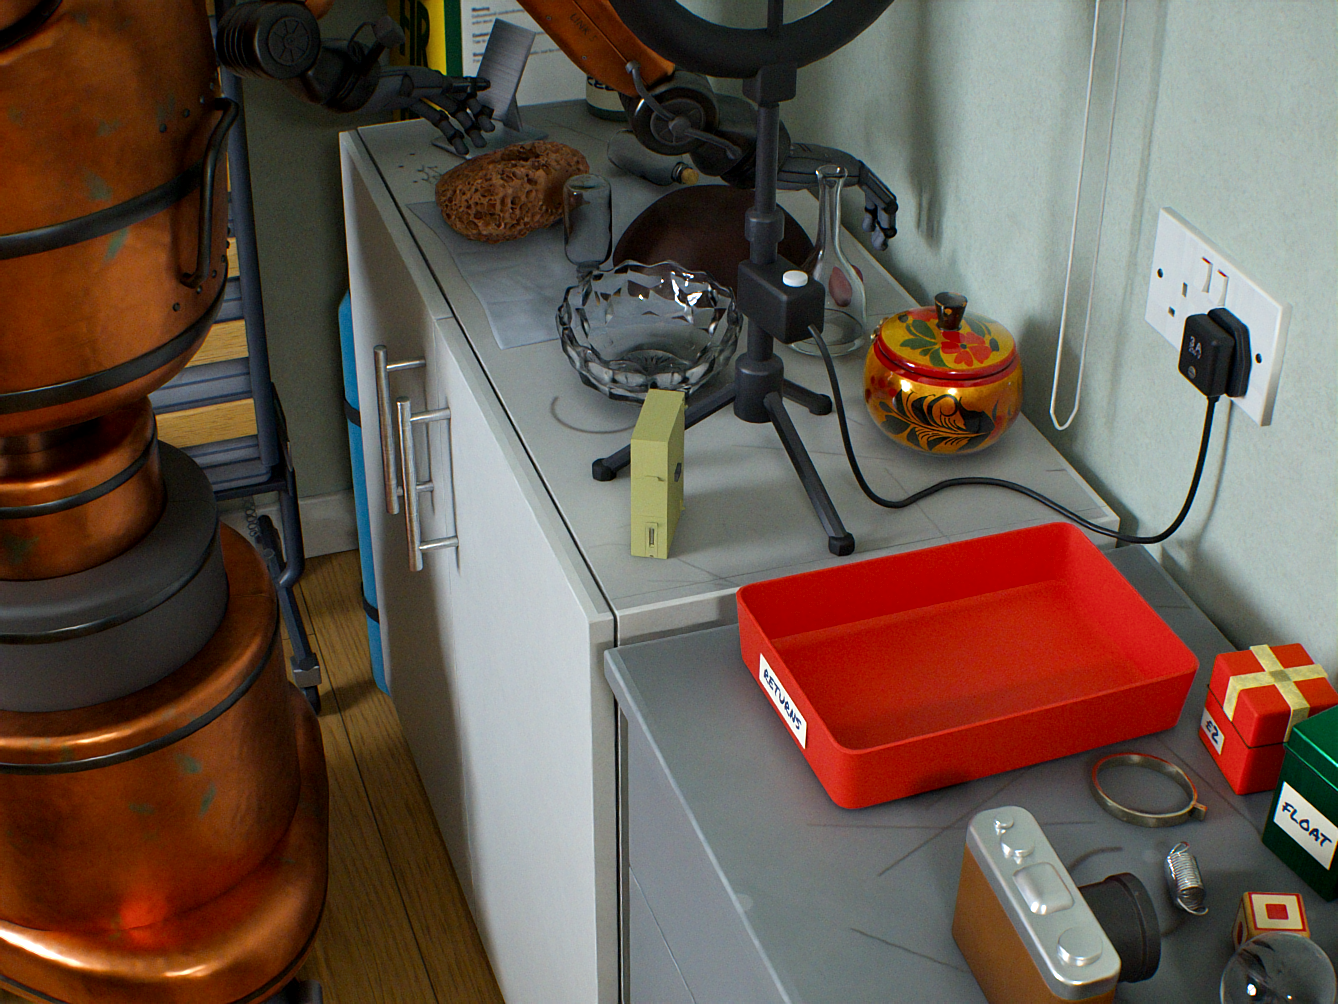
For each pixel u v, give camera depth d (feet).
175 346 4.921
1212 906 3.434
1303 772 3.397
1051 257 4.639
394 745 7.799
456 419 5.143
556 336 5.114
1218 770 3.739
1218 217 3.897
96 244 4.543
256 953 5.781
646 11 3.697
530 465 4.616
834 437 4.722
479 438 4.885
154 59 4.469
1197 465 4.064
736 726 3.841
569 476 4.567
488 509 4.944
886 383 4.540
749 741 3.805
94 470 5.207
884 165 5.468
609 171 6.004
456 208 5.427
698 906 3.850
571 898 4.880
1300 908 3.267
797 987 3.282
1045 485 4.563
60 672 5.327
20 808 5.430
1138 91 4.084
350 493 8.725
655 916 4.218
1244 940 3.260
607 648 4.180
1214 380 3.860
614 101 6.285
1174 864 3.444
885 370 4.545
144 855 5.626
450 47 6.662
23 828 5.479
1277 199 3.676
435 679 6.381
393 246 5.624
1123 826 3.610
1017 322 4.886
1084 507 4.490
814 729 3.638
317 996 6.100
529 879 5.410
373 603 7.717
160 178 4.606
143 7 4.406
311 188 7.846
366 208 5.994
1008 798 3.674
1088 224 4.430
